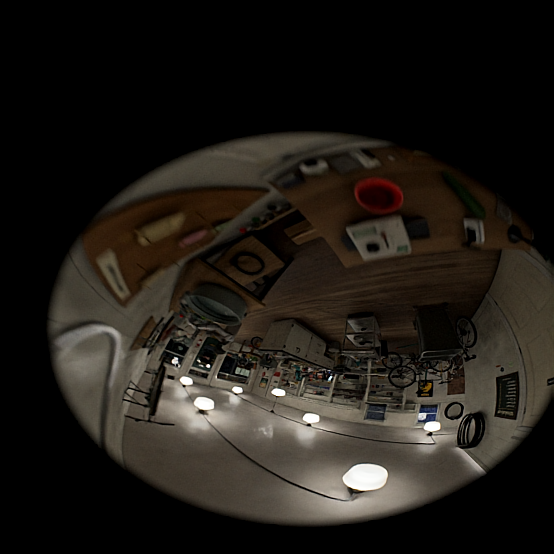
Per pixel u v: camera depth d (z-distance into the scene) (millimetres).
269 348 2496
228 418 2063
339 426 2867
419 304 1556
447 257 768
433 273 1023
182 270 537
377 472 428
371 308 1928
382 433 2177
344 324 2570
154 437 457
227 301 736
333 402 4241
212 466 454
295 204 240
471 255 594
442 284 1103
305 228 791
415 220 204
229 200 172
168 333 540
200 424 1340
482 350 1099
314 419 2697
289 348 2455
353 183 140
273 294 2044
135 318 387
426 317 1424
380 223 214
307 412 4354
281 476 567
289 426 2472
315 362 3067
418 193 108
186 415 1432
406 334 2447
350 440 1841
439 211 135
